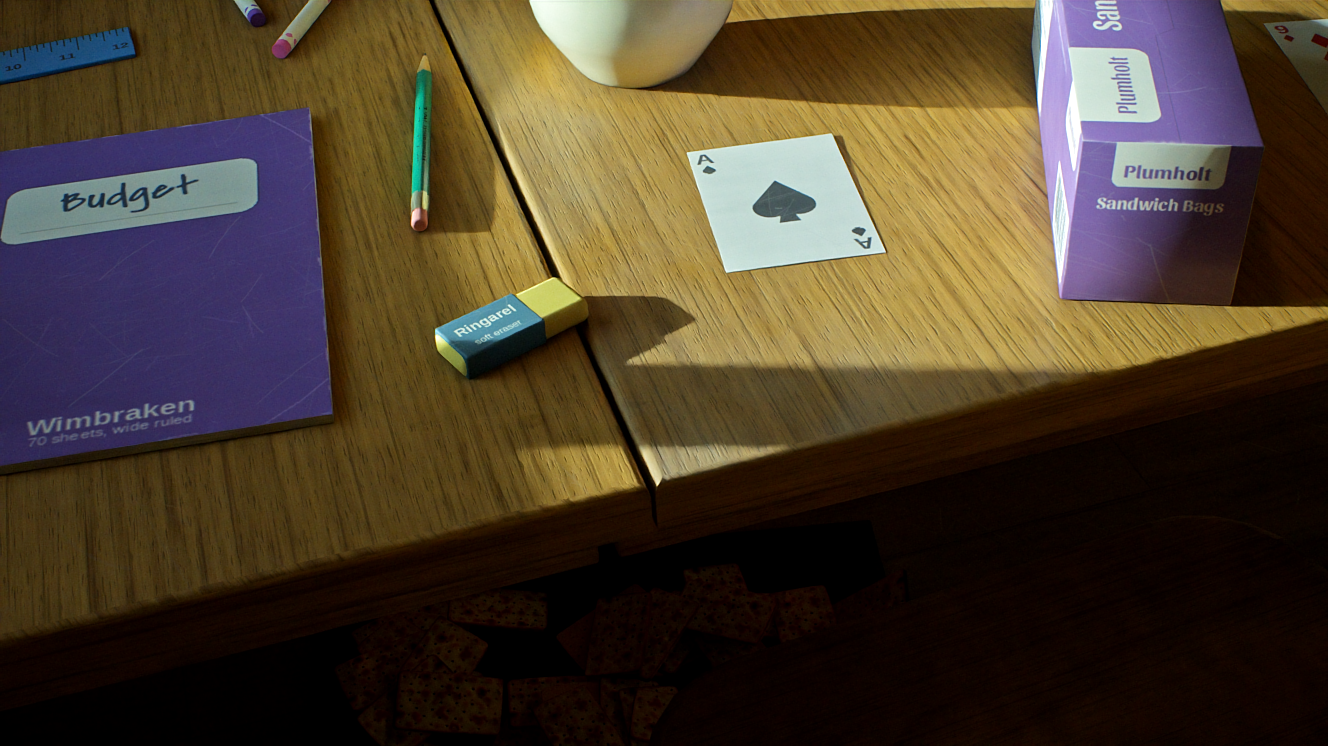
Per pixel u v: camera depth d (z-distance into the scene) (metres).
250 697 1.477
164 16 0.843
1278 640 0.897
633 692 1.430
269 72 0.794
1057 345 0.614
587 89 0.769
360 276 0.664
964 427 0.594
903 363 0.610
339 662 1.490
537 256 0.670
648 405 0.597
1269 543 0.953
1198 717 0.860
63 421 0.597
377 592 0.557
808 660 0.900
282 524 0.558
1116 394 0.607
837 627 0.919
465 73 0.793
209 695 1.480
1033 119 0.735
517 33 0.813
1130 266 0.621
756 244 0.670
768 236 0.673
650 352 0.620
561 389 0.606
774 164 0.714
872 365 0.610
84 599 0.535
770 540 1.533
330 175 0.722
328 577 0.546
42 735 1.452
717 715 0.874
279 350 0.623
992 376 0.602
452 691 1.418
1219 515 1.602
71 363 0.622
